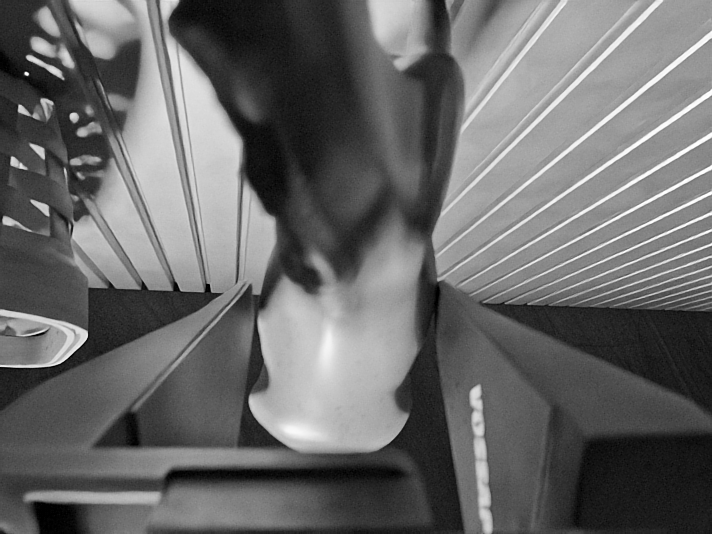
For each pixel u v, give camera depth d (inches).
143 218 16.08
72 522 2.16
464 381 4.17
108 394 2.70
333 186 2.26
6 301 6.77
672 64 9.26
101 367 3.05
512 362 3.19
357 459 2.14
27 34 8.10
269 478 2.12
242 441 23.43
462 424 4.24
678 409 2.54
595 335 30.48
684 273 23.77
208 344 3.74
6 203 7.58
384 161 2.49
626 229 17.76
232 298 4.54
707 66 9.25
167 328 3.74
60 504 2.13
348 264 2.97
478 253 20.10
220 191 14.11
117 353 3.26
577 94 10.10
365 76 1.97
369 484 2.07
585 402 2.63
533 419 2.82
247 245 18.54
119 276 22.08
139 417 2.61
